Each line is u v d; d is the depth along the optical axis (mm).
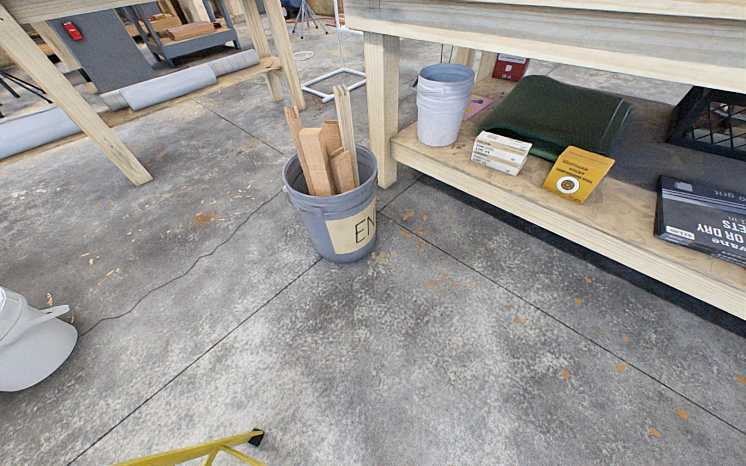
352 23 818
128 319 918
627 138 1004
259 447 665
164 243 1145
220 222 1211
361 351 803
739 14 343
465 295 903
